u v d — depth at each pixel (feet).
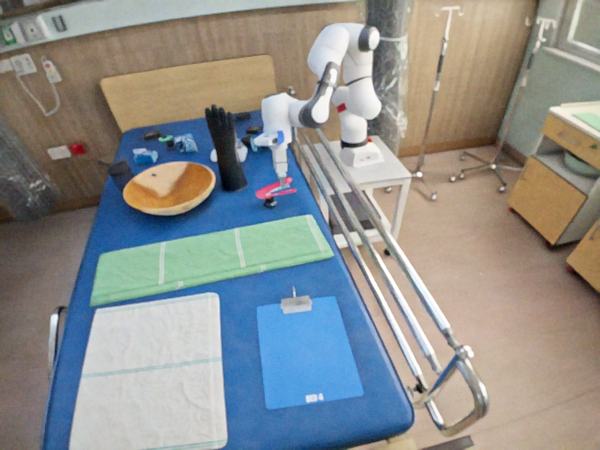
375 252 3.318
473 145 9.669
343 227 4.262
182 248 3.972
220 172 4.682
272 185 4.059
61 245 7.582
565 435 4.016
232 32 6.351
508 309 5.658
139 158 5.480
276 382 2.757
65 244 7.600
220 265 3.735
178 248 3.975
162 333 3.149
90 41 5.908
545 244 6.547
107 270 3.772
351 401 2.607
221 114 4.097
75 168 7.776
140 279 3.647
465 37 7.241
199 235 4.191
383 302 3.395
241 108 7.145
